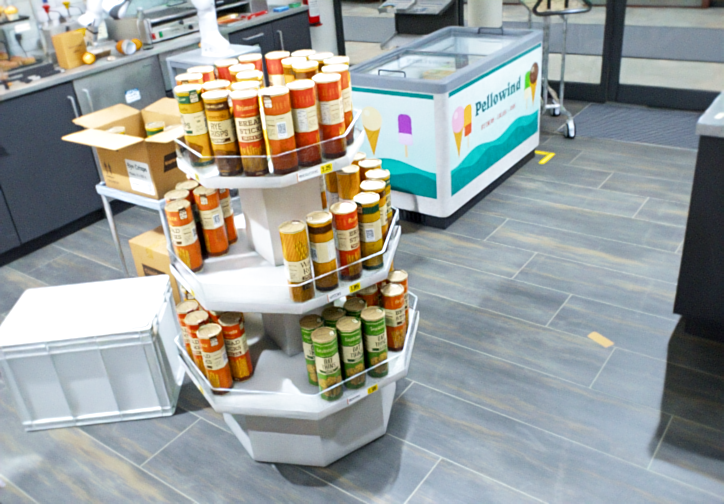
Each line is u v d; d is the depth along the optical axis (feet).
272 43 17.520
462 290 11.034
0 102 12.385
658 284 10.669
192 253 7.321
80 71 13.439
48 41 14.580
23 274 12.927
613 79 18.292
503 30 14.813
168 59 14.618
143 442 8.608
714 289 8.925
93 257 13.282
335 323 7.226
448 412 8.581
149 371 8.619
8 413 9.353
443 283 11.274
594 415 8.302
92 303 8.978
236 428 8.340
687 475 7.384
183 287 8.088
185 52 15.409
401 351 7.883
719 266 8.757
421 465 7.854
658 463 7.564
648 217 12.642
